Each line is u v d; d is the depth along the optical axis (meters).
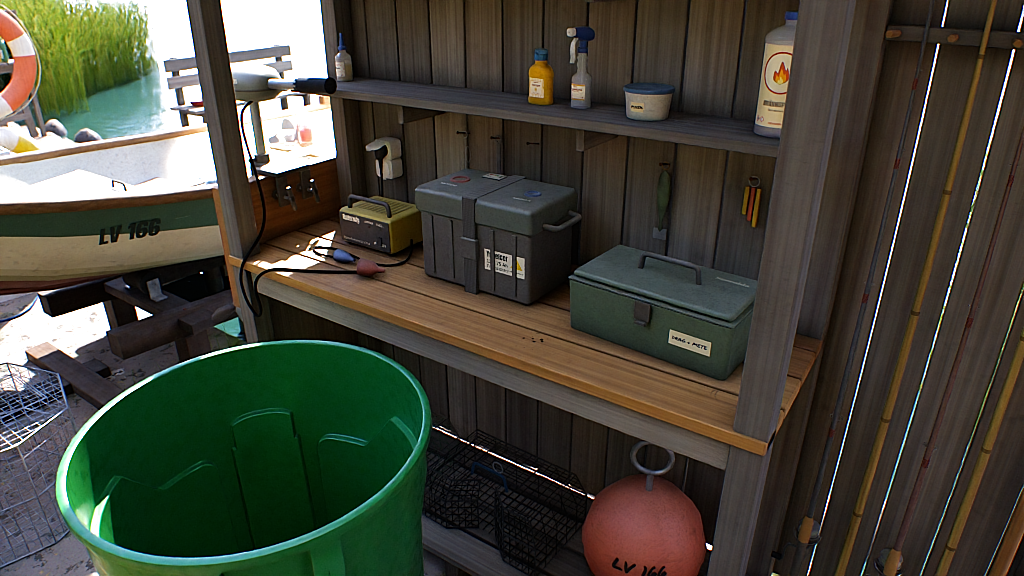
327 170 2.078
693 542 1.554
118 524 1.220
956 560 1.474
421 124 1.921
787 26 1.300
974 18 1.124
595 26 1.525
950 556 1.315
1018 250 1.207
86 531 0.953
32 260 2.246
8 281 2.314
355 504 1.590
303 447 1.559
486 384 2.147
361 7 1.894
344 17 1.906
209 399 1.429
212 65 1.613
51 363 2.758
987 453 1.231
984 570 1.444
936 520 1.470
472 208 1.530
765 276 1.012
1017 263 1.215
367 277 1.712
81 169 3.026
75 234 2.223
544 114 1.455
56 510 1.929
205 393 1.420
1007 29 1.103
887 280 1.359
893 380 1.298
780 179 0.950
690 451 1.222
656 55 1.469
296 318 2.086
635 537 1.534
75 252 2.294
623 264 1.435
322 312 1.720
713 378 1.287
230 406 1.463
